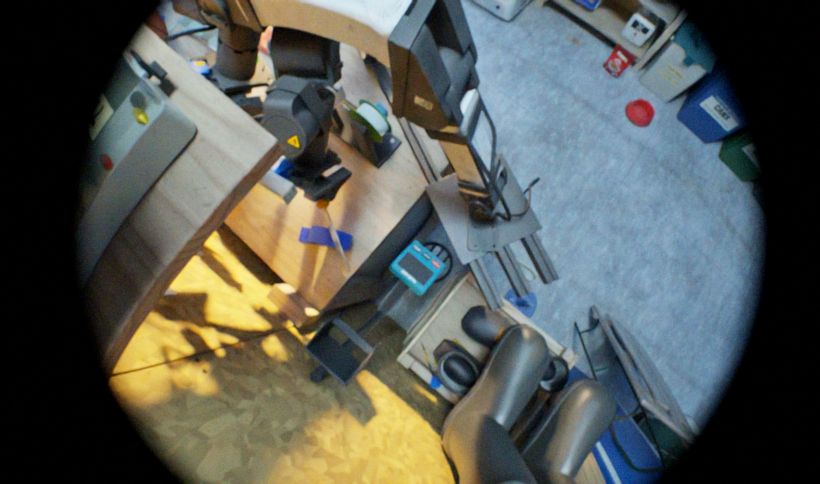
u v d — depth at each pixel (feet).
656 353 4.832
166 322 1.056
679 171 5.413
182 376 0.902
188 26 2.683
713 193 5.327
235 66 1.253
